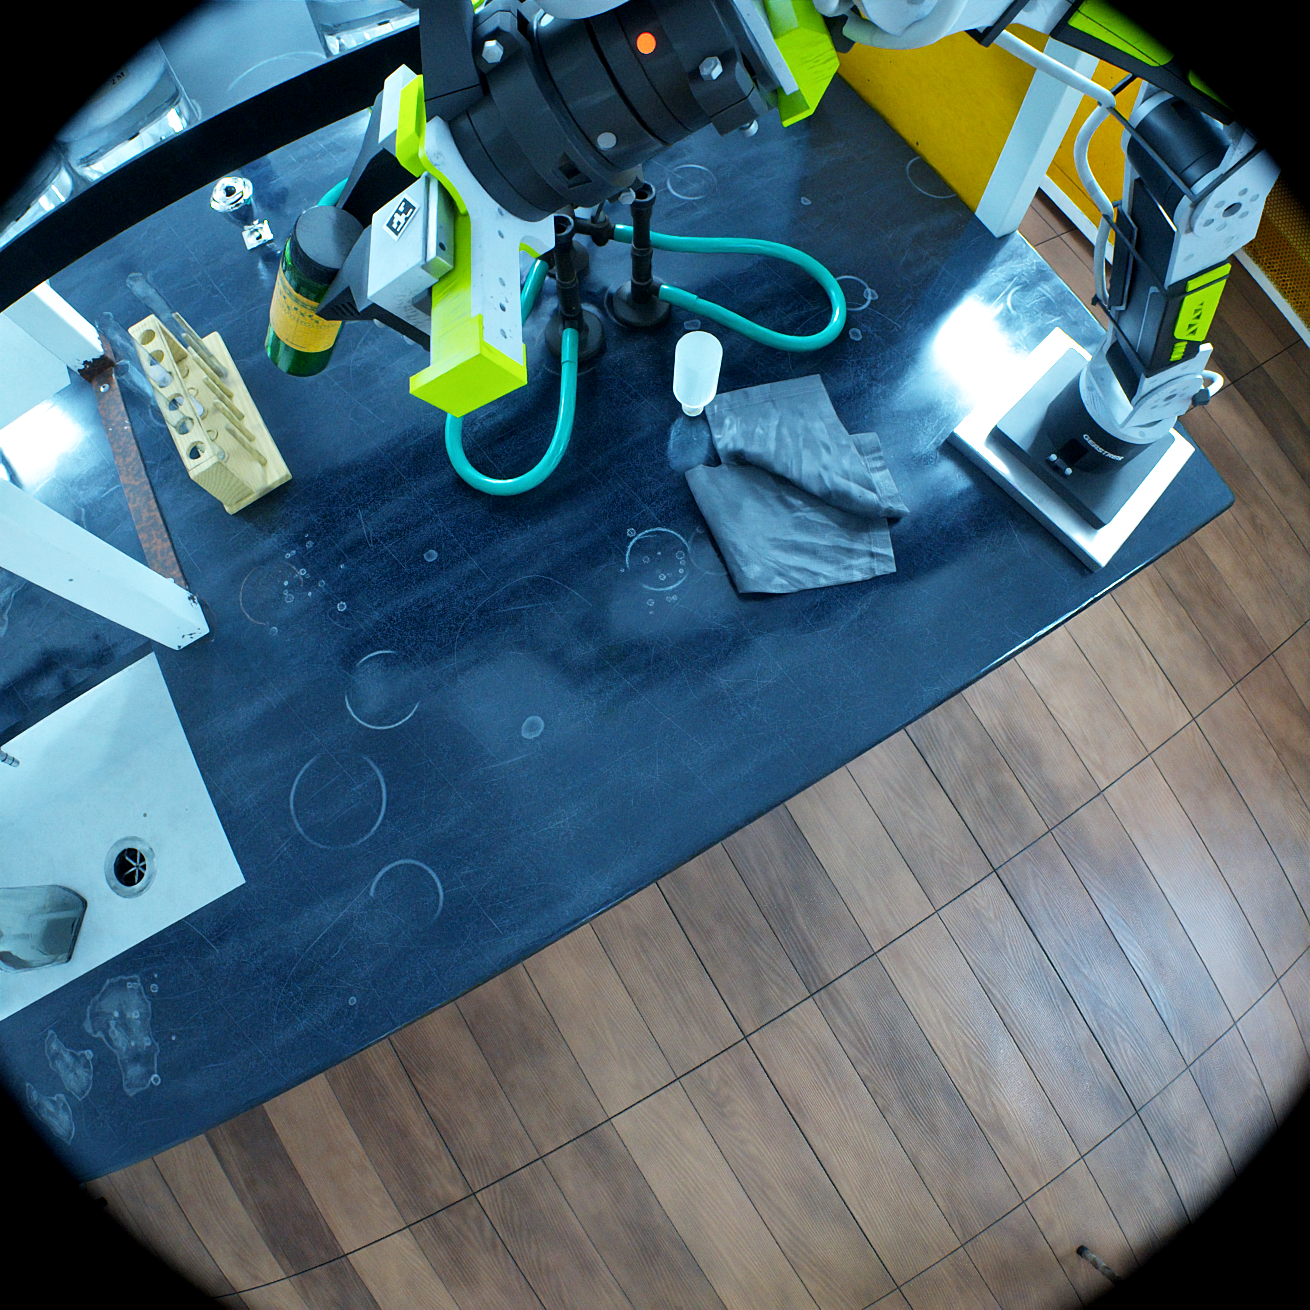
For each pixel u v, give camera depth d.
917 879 1.337
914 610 0.619
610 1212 1.185
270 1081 0.518
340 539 0.629
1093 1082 1.242
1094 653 1.450
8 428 0.658
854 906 1.324
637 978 1.289
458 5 0.165
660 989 1.284
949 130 0.703
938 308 0.698
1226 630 1.467
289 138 0.319
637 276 0.638
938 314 0.696
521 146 0.198
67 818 0.753
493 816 0.572
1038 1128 1.222
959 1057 1.256
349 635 0.607
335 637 0.607
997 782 1.383
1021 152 0.633
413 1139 1.210
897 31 0.170
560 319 0.673
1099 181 1.535
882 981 1.291
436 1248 1.161
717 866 1.339
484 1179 1.196
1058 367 0.647
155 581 0.548
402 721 0.590
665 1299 1.145
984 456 0.638
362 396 0.665
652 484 0.645
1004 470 0.635
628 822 0.572
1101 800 1.375
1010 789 1.380
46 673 0.595
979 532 0.638
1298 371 1.651
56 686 0.592
